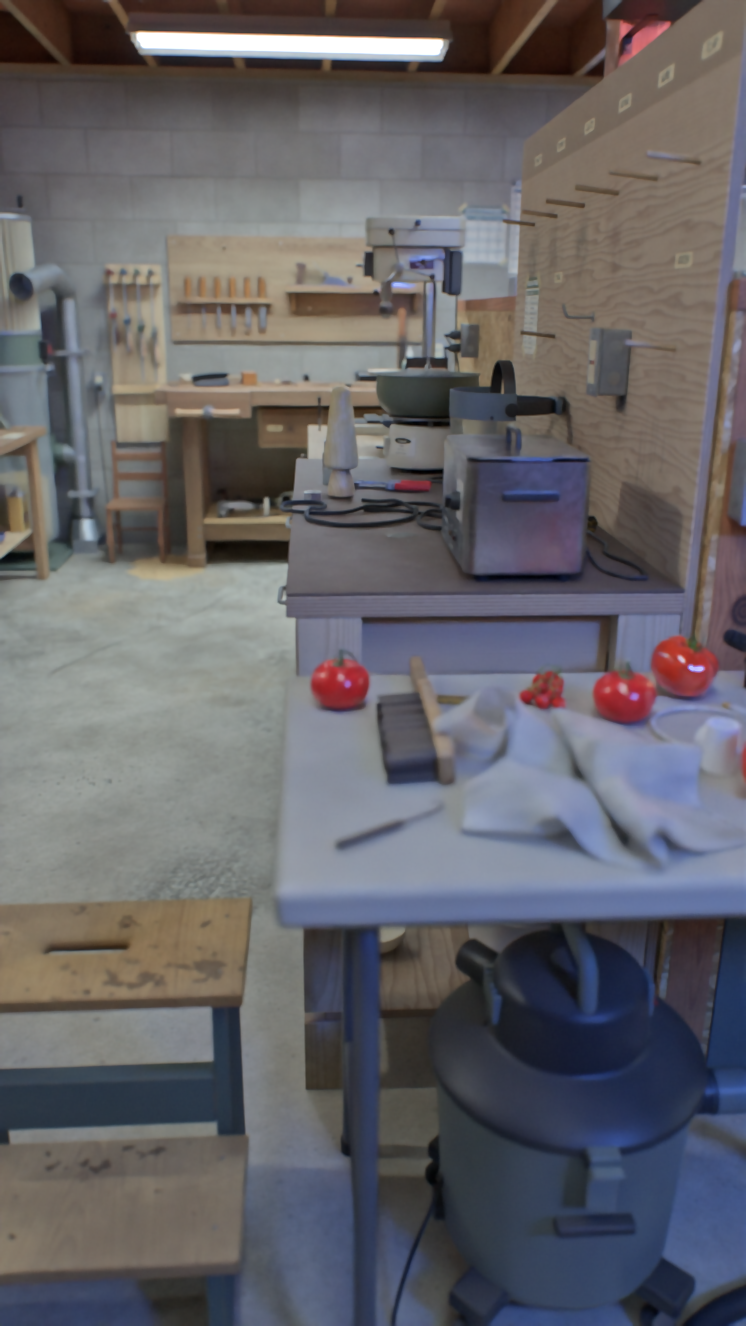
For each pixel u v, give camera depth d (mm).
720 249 1306
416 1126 1604
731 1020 1662
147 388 5263
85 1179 1210
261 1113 1628
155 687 3462
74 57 4911
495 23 4819
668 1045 1241
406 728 1126
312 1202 1466
